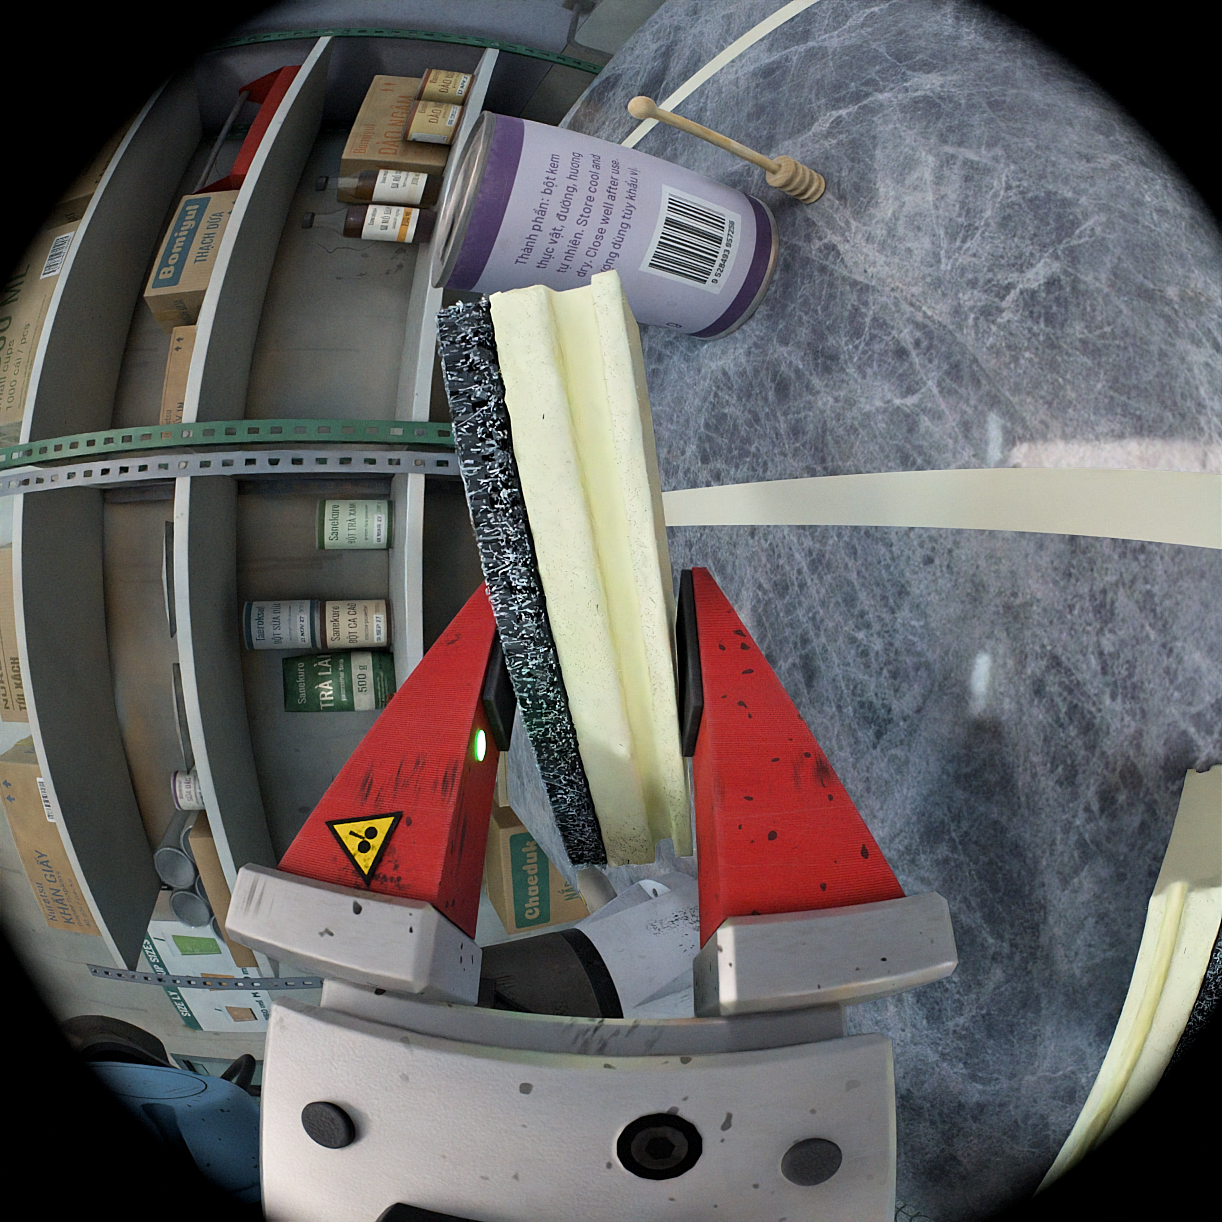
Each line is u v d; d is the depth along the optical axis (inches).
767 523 10.81
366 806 2.66
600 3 23.76
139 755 36.50
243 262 26.54
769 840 2.60
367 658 42.56
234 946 28.28
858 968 1.97
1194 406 3.51
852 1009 8.36
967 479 6.87
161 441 23.42
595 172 7.55
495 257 8.14
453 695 3.25
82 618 28.38
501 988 9.73
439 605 50.91
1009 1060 5.07
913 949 2.00
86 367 23.52
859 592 8.86
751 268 9.70
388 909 2.14
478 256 8.02
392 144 30.53
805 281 9.21
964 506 6.96
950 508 7.18
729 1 8.83
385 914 2.12
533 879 41.84
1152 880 3.96
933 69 5.02
